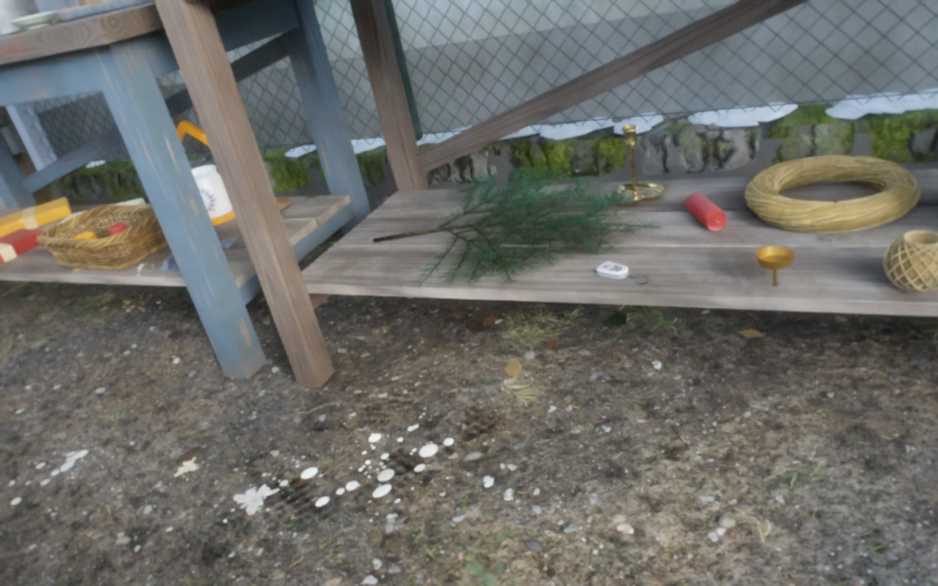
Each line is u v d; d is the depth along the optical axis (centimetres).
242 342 142.8
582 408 115.1
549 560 89.8
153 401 144.9
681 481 97.0
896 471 91.1
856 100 150.9
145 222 161.1
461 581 89.7
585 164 172.1
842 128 146.2
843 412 102.4
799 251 105.9
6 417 151.5
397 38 187.6
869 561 80.7
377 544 98.1
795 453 97.3
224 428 131.0
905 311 89.9
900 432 96.8
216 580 98.3
